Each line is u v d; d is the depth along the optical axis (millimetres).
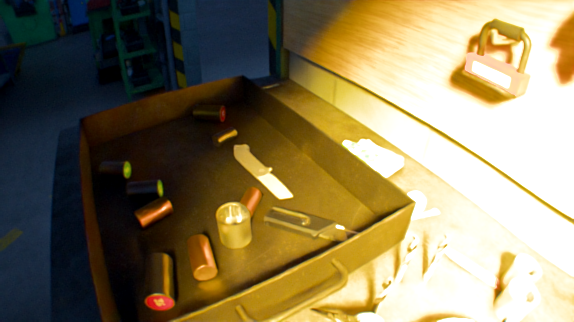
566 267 386
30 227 1581
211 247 438
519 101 384
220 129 704
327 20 723
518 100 385
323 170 585
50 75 3988
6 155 2228
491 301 359
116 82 3486
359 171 496
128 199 514
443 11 453
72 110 2915
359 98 753
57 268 398
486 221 488
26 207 1721
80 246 440
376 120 724
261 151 634
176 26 2315
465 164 537
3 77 3448
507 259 415
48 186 1913
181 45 2417
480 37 371
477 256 428
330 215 492
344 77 778
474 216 501
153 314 343
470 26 419
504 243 443
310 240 451
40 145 2362
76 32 6610
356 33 655
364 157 603
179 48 2421
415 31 520
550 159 360
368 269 427
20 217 1642
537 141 373
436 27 478
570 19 296
